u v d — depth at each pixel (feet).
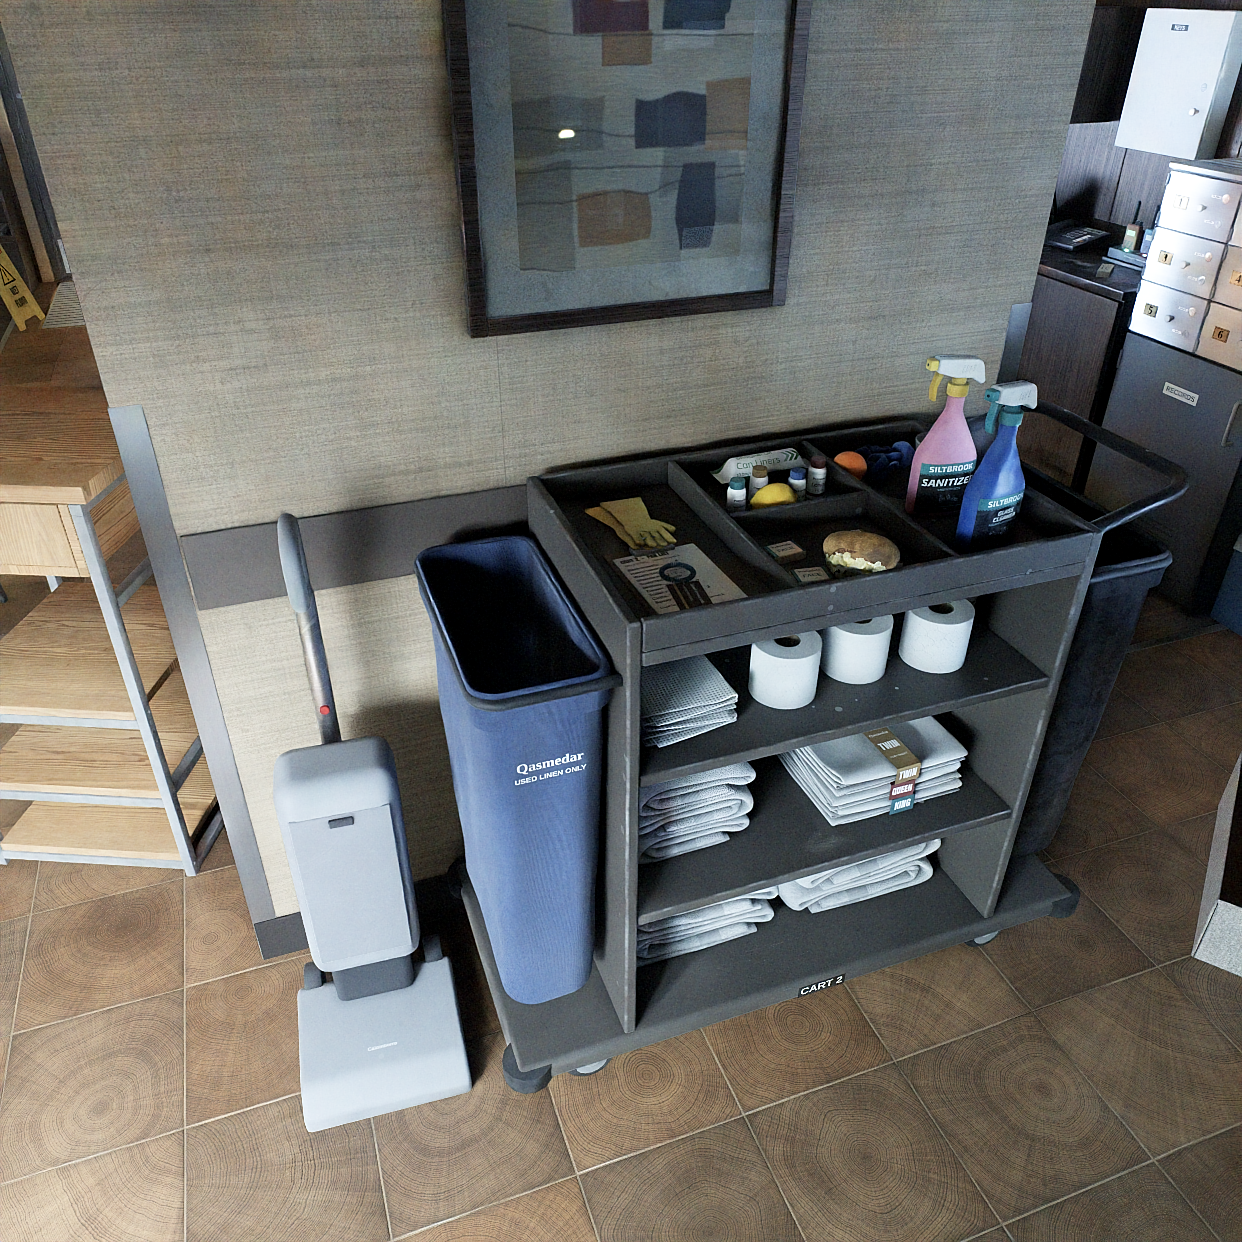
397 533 5.715
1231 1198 5.643
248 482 5.304
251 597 5.609
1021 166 5.920
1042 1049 6.427
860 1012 6.657
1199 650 10.215
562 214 5.118
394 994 6.458
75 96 4.231
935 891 6.806
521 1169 5.785
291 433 5.251
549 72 4.765
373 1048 6.163
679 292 5.547
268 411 5.155
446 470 5.652
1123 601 5.636
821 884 6.545
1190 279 9.927
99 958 7.031
